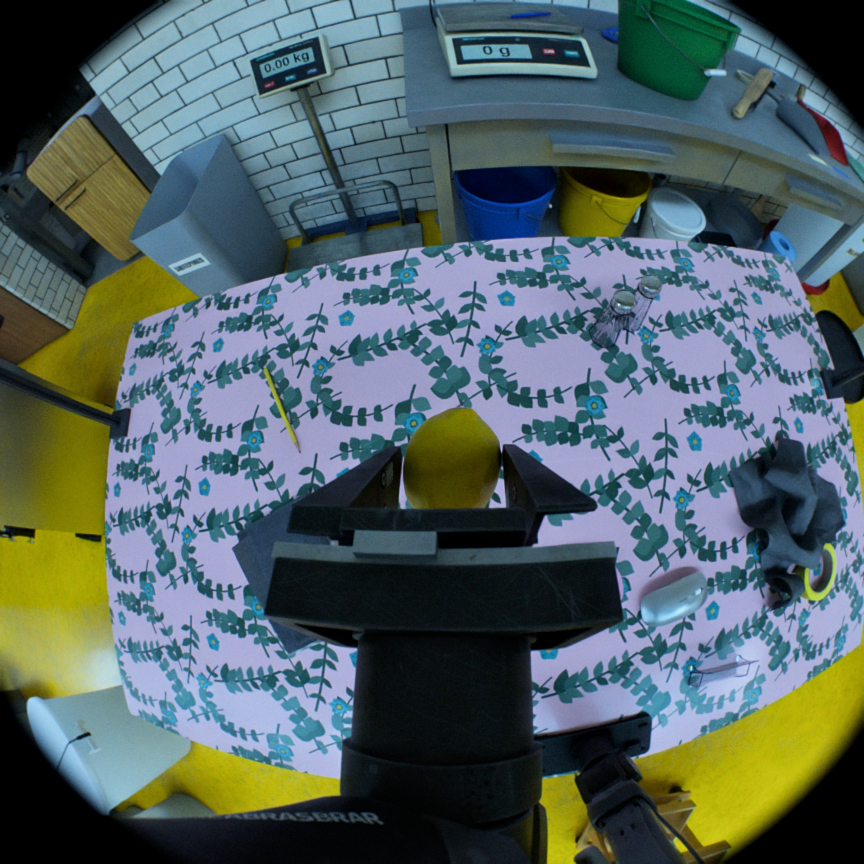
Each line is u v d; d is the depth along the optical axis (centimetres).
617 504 46.9
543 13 44.2
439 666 8.1
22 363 178.0
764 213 134.5
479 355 54.1
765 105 51.1
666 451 48.0
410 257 59.9
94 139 89.5
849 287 126.2
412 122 52.5
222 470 53.4
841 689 75.6
